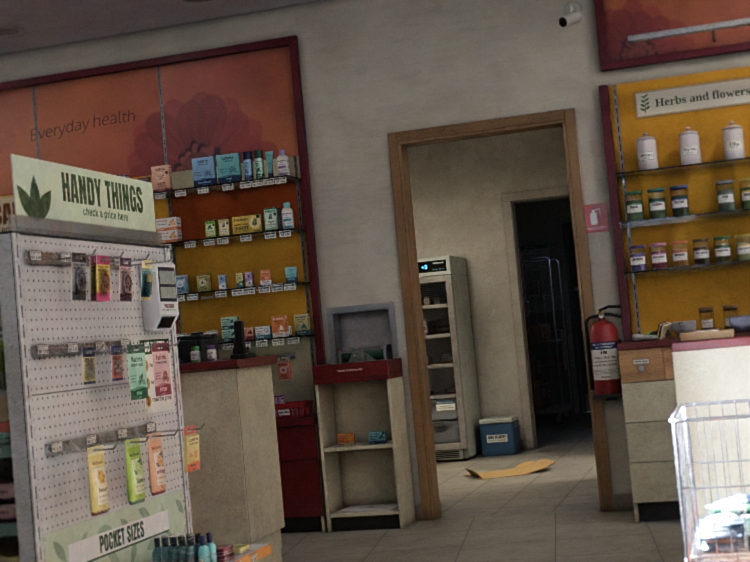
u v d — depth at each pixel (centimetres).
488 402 1067.1
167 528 382.8
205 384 555.0
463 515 715.7
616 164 683.8
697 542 317.4
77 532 332.5
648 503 639.9
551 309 1414.4
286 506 703.7
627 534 605.4
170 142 759.6
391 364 695.2
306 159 732.0
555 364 1386.9
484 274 1070.4
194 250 753.8
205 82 754.2
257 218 718.4
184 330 754.5
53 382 328.6
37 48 784.5
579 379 1404.2
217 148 751.2
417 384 712.7
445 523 691.9
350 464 722.3
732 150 651.4
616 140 684.1
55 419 327.8
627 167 682.1
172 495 388.3
